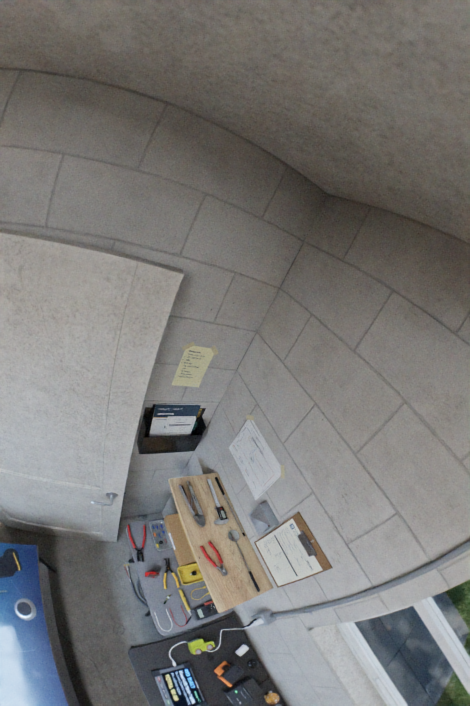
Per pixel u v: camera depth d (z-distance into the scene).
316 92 0.218
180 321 0.852
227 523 0.970
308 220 0.782
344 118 0.255
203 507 0.993
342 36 0.094
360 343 0.641
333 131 0.313
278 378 0.903
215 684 0.533
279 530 0.798
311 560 0.657
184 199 0.595
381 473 0.544
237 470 1.057
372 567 0.492
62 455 0.793
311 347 0.788
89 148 0.399
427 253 0.474
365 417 0.608
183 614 0.815
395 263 0.551
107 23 0.102
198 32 0.136
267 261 0.835
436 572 0.349
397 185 0.383
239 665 0.647
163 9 0.089
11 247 0.363
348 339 0.674
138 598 1.207
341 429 0.667
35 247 0.387
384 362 0.577
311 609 0.586
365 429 0.604
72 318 0.520
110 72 0.251
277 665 0.633
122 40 0.148
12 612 0.452
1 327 0.461
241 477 1.029
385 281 0.579
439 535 0.378
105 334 0.572
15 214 0.408
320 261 0.770
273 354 0.935
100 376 0.639
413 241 0.503
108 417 0.722
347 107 0.222
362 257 0.637
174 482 1.038
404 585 0.400
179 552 1.046
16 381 0.561
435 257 0.457
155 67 0.236
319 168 0.537
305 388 0.795
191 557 1.047
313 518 0.695
